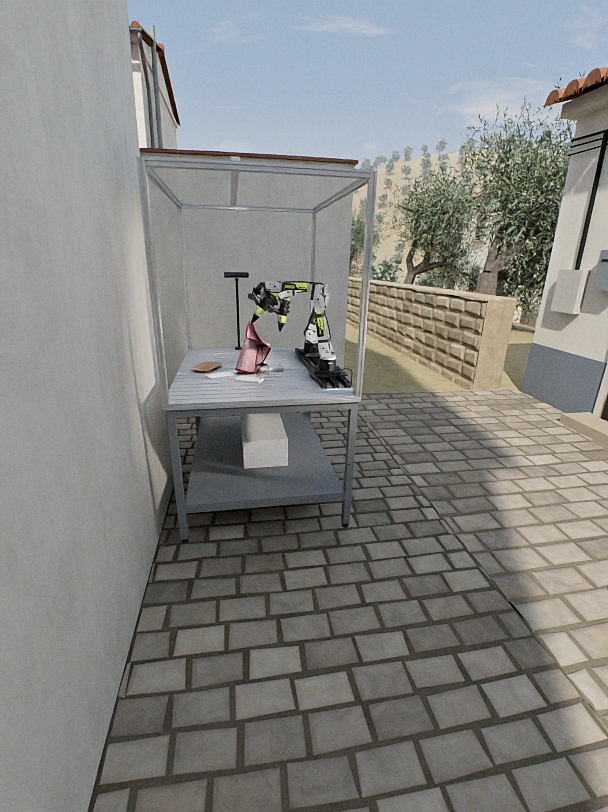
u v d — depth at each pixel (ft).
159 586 5.649
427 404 13.429
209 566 6.061
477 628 5.065
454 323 16.083
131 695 4.184
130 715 3.972
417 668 4.540
